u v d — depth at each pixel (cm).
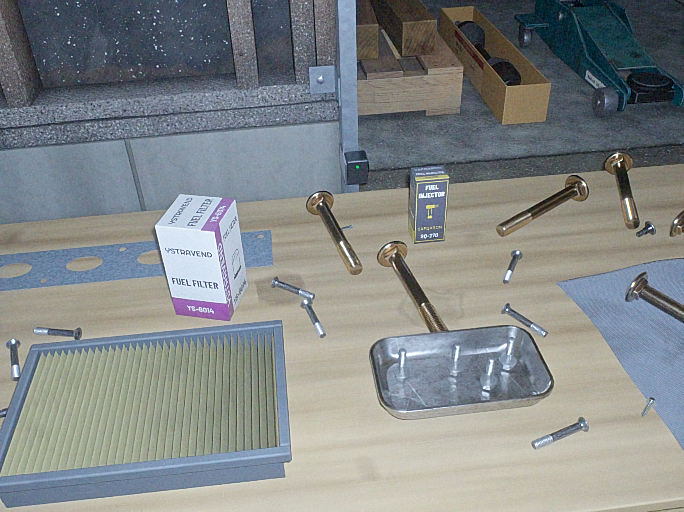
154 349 71.8
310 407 67.6
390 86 164.0
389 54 171.6
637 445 62.3
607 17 184.6
